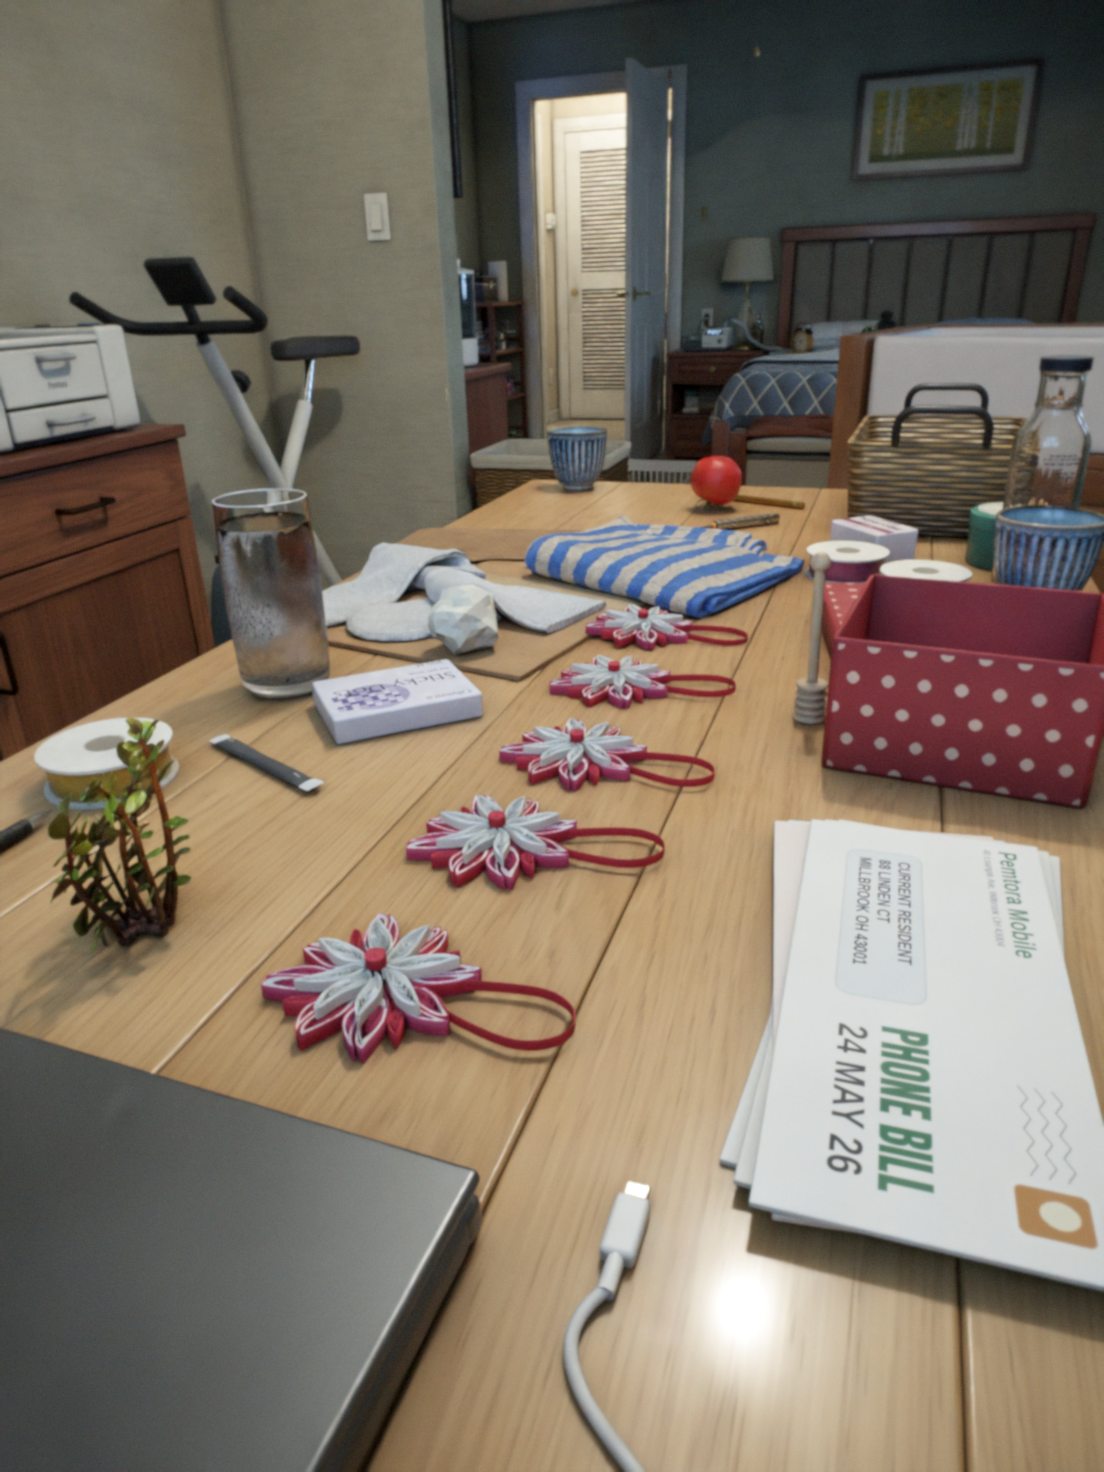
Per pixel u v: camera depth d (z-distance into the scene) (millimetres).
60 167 2215
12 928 456
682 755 585
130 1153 301
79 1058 340
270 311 2935
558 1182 318
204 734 652
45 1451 224
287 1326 249
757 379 4170
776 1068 344
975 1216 288
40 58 2135
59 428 1763
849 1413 250
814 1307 276
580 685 694
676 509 1251
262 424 3015
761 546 994
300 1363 241
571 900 463
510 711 671
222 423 2838
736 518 1138
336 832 528
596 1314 277
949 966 392
